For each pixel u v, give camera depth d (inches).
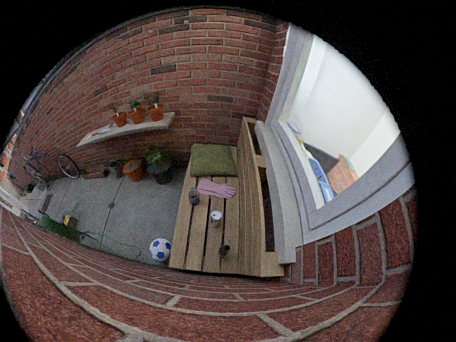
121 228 52.13
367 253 4.34
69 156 48.31
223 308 5.84
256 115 33.50
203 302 6.83
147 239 50.57
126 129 32.28
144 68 17.74
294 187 19.93
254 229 22.62
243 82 22.98
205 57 16.18
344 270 6.63
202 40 10.40
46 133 23.45
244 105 30.87
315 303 4.48
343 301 3.10
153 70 19.14
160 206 56.10
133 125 32.97
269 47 8.97
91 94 19.92
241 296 8.97
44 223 17.47
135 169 52.44
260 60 14.29
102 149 49.74
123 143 47.98
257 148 35.81
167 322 3.45
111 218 53.91
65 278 3.34
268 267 17.48
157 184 60.57
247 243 25.81
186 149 53.29
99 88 19.15
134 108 27.22
